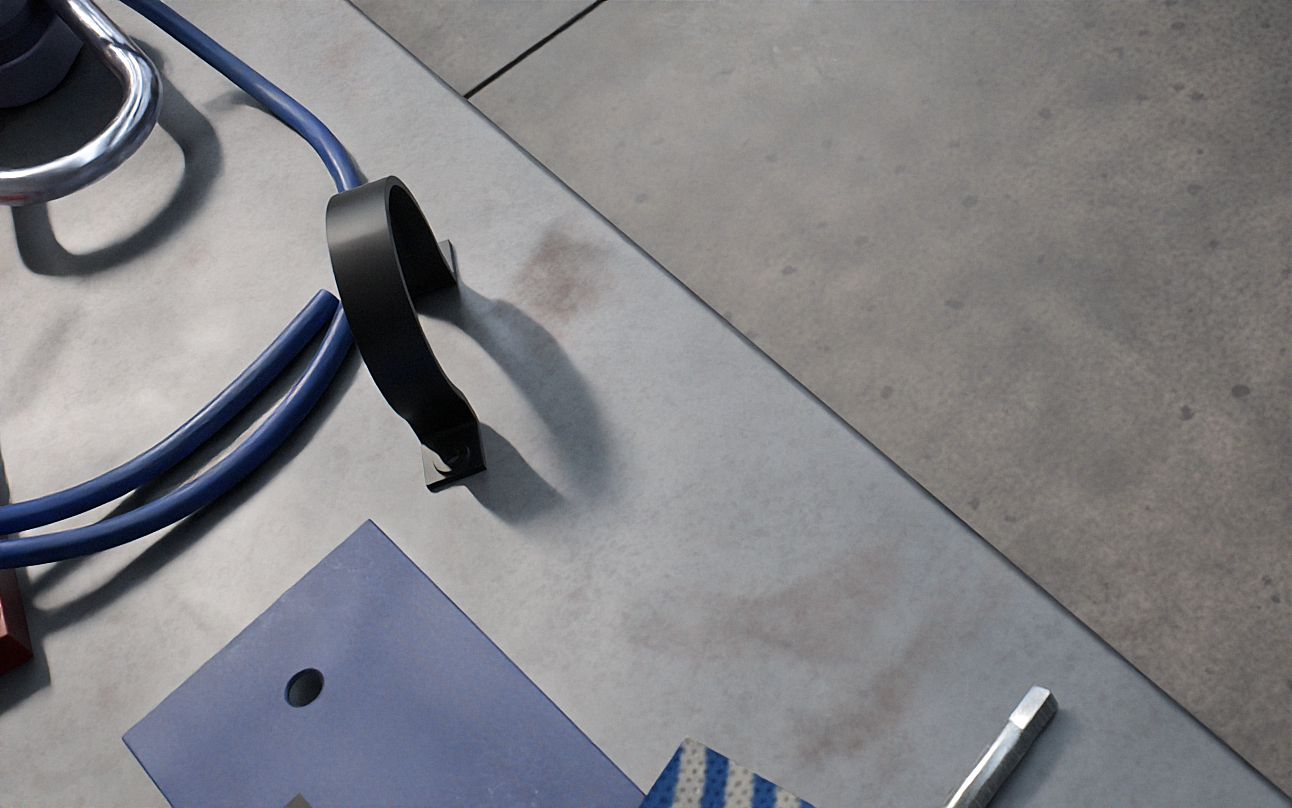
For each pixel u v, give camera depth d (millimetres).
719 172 1686
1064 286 1505
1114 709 361
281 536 435
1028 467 1388
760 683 381
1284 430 1364
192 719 390
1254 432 1368
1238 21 1683
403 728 378
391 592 402
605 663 392
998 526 1357
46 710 414
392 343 417
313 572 411
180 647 418
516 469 434
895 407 1454
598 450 433
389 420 454
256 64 569
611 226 486
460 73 1868
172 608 427
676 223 1651
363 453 448
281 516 439
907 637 381
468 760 369
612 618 400
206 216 523
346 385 465
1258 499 1327
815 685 378
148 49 587
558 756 366
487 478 434
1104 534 1333
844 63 1756
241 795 375
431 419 440
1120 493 1355
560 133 1770
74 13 560
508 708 376
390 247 419
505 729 373
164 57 582
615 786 359
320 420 458
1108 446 1386
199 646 417
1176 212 1536
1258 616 1263
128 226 527
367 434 452
